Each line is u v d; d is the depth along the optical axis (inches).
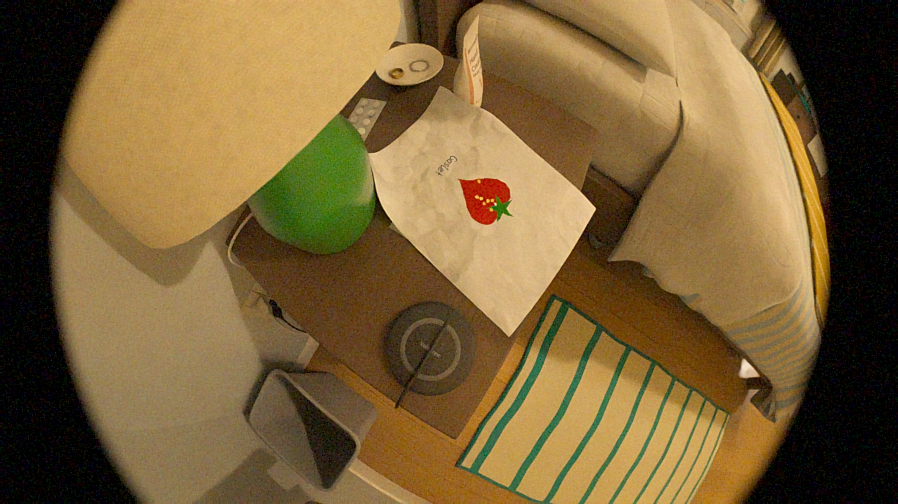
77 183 2.79
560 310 33.55
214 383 15.68
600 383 30.14
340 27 3.12
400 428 29.55
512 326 10.96
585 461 26.48
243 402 20.68
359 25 3.44
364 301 11.49
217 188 2.99
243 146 2.92
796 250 8.17
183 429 11.56
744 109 13.52
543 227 12.29
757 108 14.09
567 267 35.62
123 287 6.53
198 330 12.97
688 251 16.78
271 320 21.40
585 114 18.87
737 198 11.68
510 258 11.88
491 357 10.66
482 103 14.83
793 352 9.68
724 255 13.89
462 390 10.26
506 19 17.16
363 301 11.49
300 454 20.00
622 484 24.09
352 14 3.20
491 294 11.41
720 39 20.55
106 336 5.23
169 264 9.58
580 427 28.35
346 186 8.93
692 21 21.09
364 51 3.79
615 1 13.05
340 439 27.34
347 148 8.76
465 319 10.95
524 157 13.50
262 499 12.08
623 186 22.21
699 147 13.22
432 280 11.74
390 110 14.79
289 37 2.54
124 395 6.09
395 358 10.38
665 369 29.44
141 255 7.53
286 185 7.36
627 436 26.96
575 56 16.02
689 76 16.69
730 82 14.82
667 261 18.77
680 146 14.34
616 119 17.12
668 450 24.71
